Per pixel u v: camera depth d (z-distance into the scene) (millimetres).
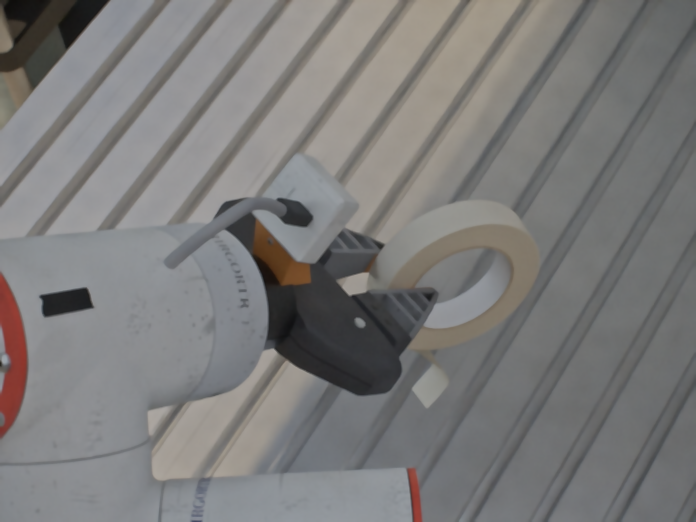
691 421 894
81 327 512
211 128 992
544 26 1029
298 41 1024
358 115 996
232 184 972
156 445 901
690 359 913
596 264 944
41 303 501
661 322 925
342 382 644
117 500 527
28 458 513
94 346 517
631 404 900
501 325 924
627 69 1012
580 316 928
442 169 976
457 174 975
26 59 1409
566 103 1000
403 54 1019
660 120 993
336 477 549
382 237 953
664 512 868
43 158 982
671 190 968
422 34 1026
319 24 1031
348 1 1054
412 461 884
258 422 895
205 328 565
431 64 1015
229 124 993
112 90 1006
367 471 556
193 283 564
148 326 539
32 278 505
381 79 1009
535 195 968
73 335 509
